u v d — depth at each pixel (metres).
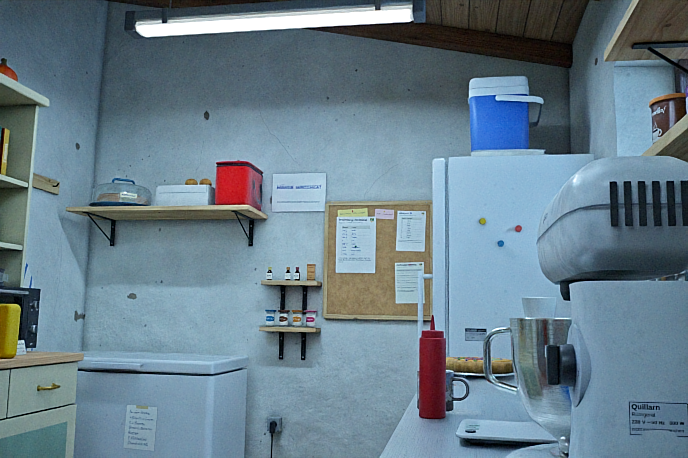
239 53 3.764
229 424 3.113
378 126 3.566
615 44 1.373
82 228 3.689
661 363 0.563
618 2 2.333
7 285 2.752
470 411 1.436
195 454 2.869
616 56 1.436
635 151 2.438
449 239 2.655
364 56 3.635
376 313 3.406
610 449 0.562
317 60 3.680
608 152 2.541
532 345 0.751
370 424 3.353
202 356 3.263
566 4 2.936
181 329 3.591
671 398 0.557
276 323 3.505
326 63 3.668
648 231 0.577
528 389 0.764
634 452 0.556
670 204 0.569
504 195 2.642
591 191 0.595
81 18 3.679
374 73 3.611
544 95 3.436
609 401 0.569
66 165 3.538
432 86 3.545
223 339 3.541
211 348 3.545
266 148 3.656
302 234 3.550
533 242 2.597
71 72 3.584
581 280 0.776
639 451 0.555
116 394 2.968
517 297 2.578
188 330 3.582
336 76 3.645
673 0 1.177
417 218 3.438
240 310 3.547
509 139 2.818
